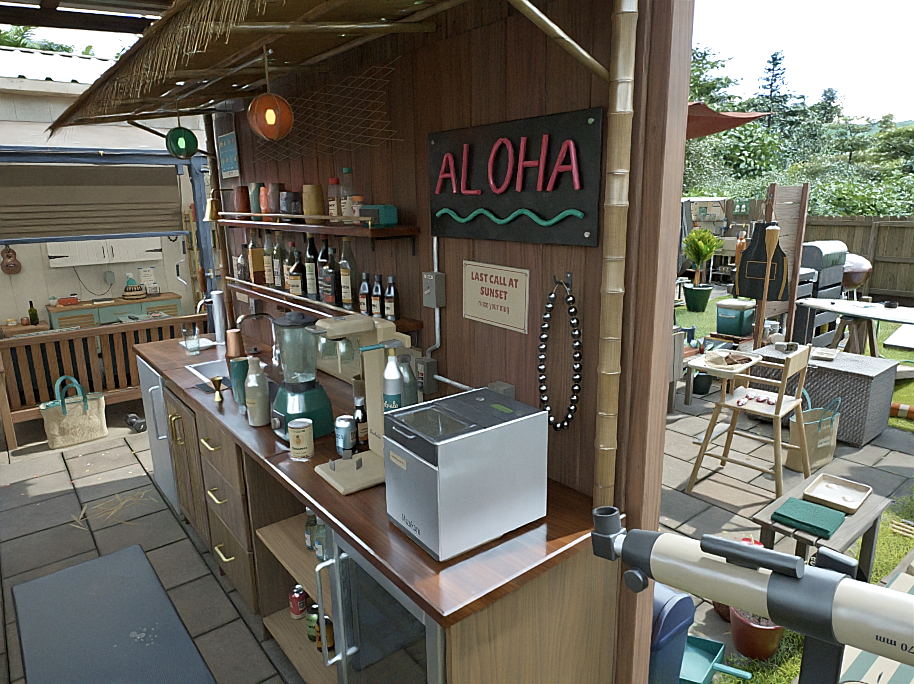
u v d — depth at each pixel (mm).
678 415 4731
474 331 1953
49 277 6582
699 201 11370
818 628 677
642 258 1437
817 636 686
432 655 1302
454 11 1804
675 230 1432
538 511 1521
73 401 4461
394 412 1483
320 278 2500
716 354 3542
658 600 1873
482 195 1783
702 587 792
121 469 3972
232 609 2593
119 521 3317
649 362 1470
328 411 2106
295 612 2343
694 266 11499
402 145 2092
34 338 4252
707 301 8640
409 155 2070
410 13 1809
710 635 2387
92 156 4167
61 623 2520
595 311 1544
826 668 774
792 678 2160
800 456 3713
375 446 1884
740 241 5105
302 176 2749
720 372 3242
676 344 4409
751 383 4549
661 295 1444
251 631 2478
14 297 6419
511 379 1844
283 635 2278
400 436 1418
